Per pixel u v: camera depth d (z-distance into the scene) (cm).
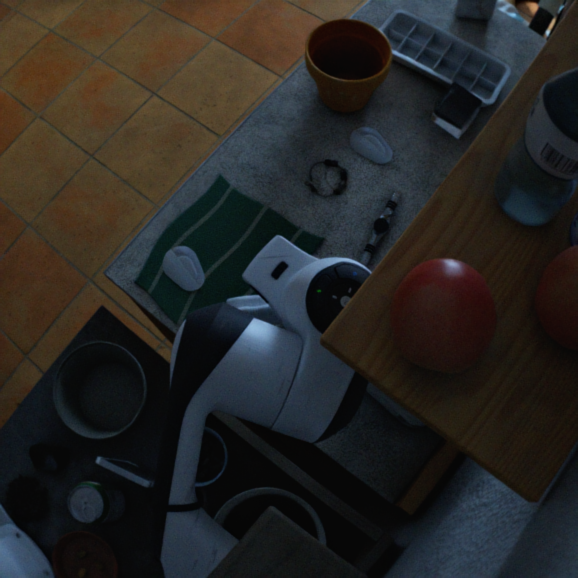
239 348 56.4
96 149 209.2
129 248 100.1
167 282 97.9
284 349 57.4
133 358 91.8
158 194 202.8
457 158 102.6
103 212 201.8
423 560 65.3
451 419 45.2
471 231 49.6
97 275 195.3
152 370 98.1
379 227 97.2
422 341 40.2
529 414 45.0
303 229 99.8
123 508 88.9
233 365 55.9
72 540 89.9
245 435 87.0
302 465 175.8
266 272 68.6
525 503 47.8
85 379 97.7
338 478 135.7
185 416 56.6
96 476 93.4
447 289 39.9
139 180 204.6
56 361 99.1
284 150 104.1
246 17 224.2
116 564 87.1
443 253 49.1
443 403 45.6
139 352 99.1
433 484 84.0
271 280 68.3
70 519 91.4
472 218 49.9
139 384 97.1
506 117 52.7
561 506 39.7
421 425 83.2
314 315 53.5
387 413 90.8
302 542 42.1
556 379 45.7
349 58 104.4
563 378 45.6
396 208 100.3
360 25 97.3
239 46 219.8
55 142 211.2
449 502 75.4
